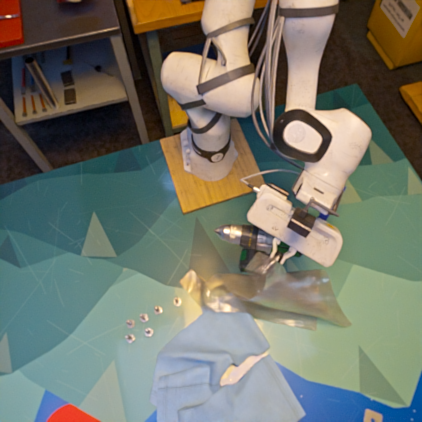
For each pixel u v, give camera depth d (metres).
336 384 0.891
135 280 1.001
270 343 0.931
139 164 1.167
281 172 1.156
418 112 2.138
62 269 1.014
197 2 1.353
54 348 0.924
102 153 2.082
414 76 2.356
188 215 1.089
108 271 1.012
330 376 0.898
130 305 0.972
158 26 1.335
